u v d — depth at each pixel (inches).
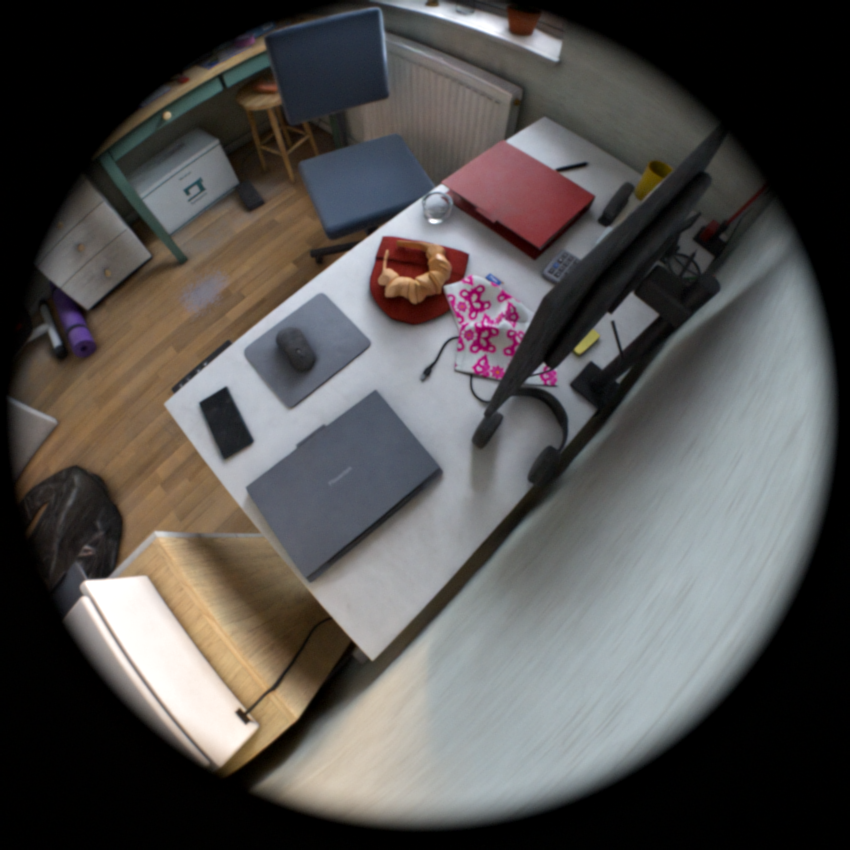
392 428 28.21
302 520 26.04
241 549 37.89
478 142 50.72
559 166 38.93
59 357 61.04
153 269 68.52
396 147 52.27
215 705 20.49
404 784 9.21
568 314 16.21
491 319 31.80
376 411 28.65
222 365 31.04
